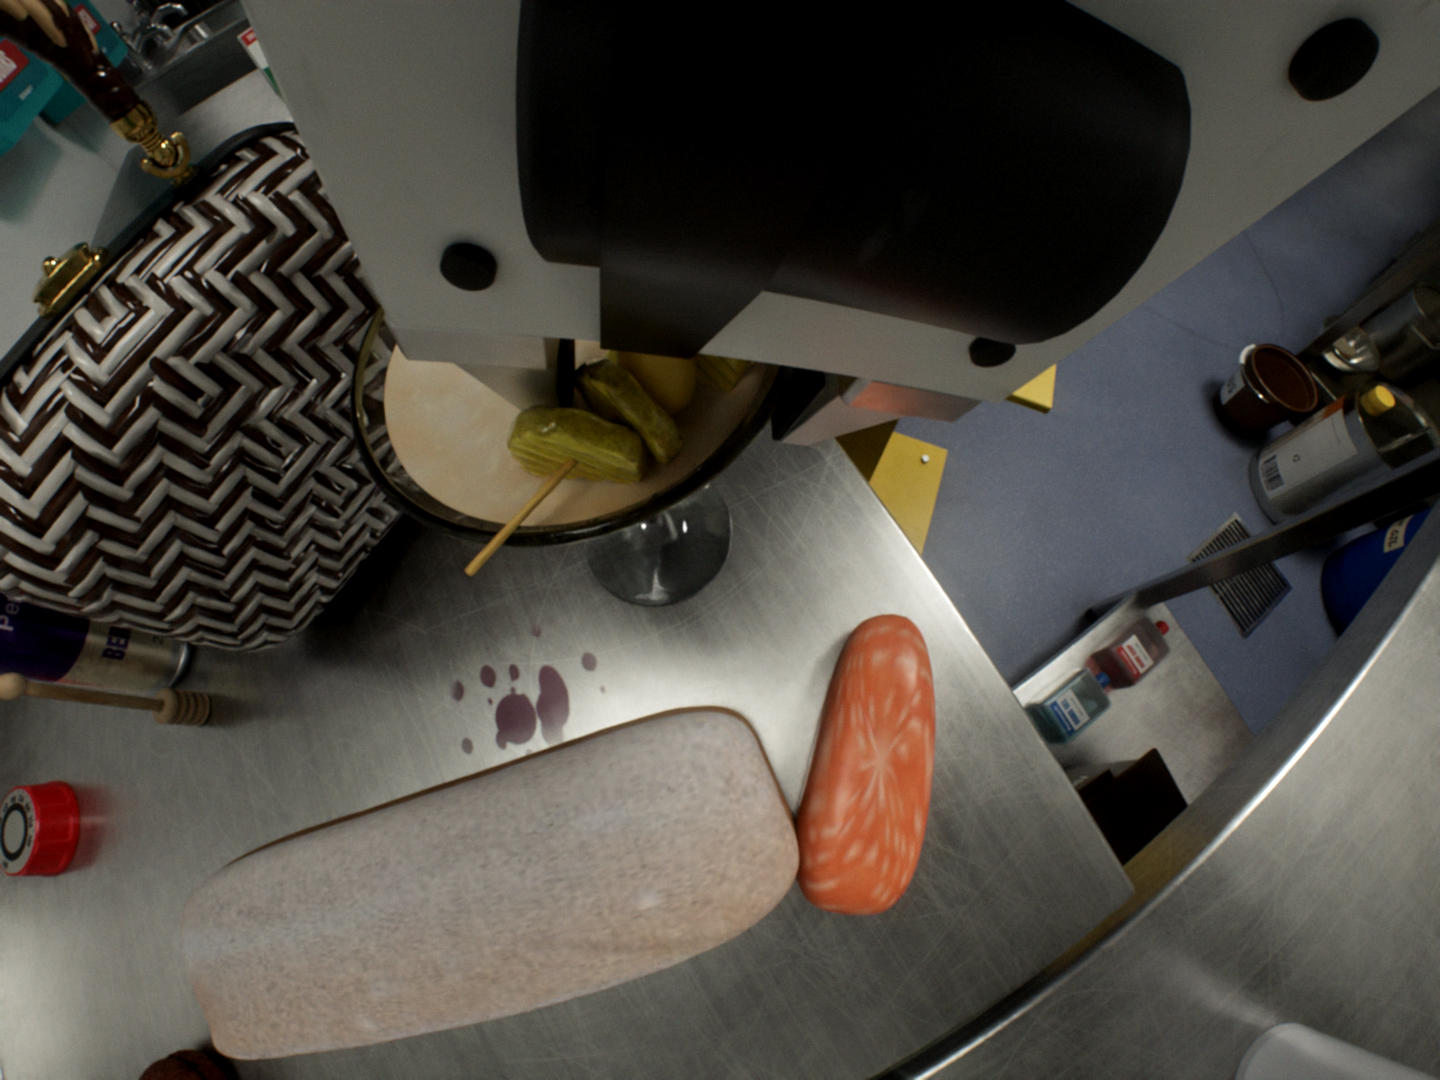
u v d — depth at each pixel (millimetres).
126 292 119
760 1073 167
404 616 258
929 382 73
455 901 160
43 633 176
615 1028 179
